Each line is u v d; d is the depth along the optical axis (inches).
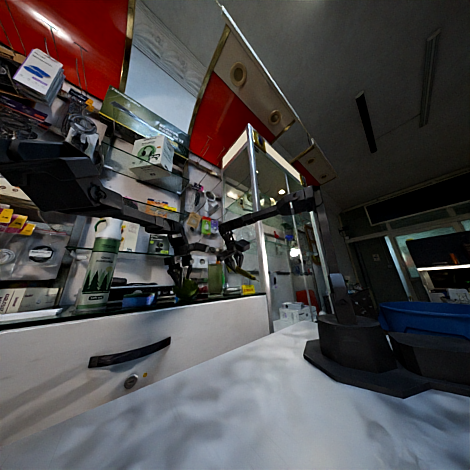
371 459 5.48
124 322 12.73
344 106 66.03
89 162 7.76
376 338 10.59
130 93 37.82
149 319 13.94
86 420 7.71
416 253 116.68
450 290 59.75
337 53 50.38
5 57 21.63
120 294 18.21
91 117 29.82
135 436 6.75
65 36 27.76
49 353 9.86
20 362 9.10
